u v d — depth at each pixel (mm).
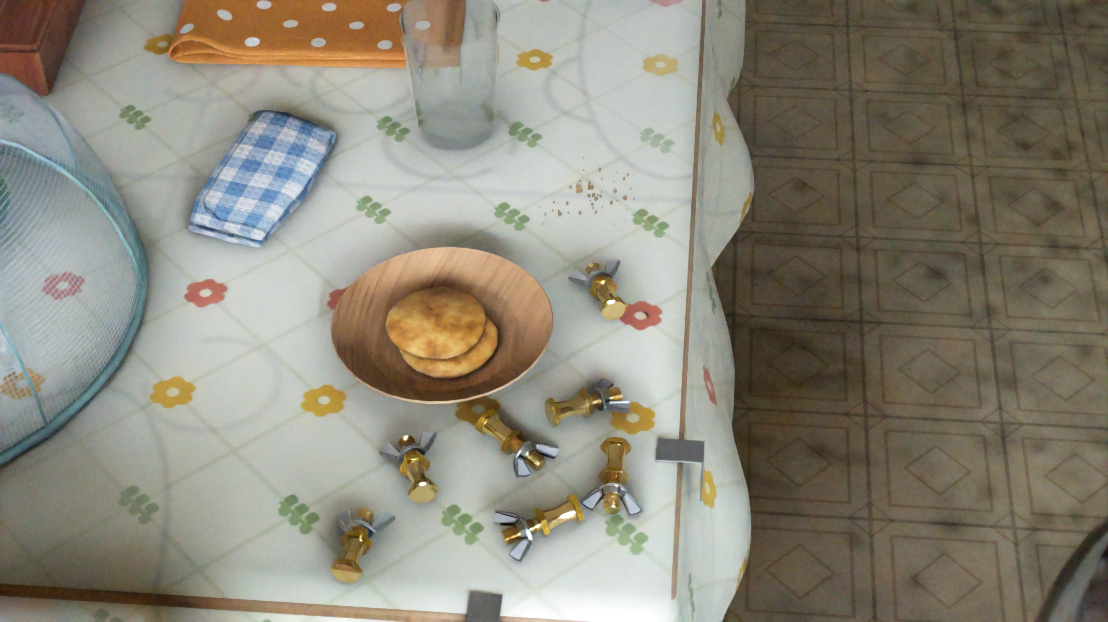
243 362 1140
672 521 1042
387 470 1074
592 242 1216
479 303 1151
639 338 1150
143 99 1337
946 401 2060
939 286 2196
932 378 2086
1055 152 2376
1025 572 1884
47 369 1138
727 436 1204
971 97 2463
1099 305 2168
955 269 2217
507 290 1167
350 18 1396
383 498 1058
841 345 2127
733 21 1570
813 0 2634
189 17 1374
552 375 1128
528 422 1099
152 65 1367
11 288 1192
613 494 1042
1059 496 1957
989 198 2312
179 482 1069
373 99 1333
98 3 1427
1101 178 2337
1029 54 2531
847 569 1890
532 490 1061
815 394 2071
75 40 1392
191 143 1299
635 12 1407
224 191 1235
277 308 1175
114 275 1132
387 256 1209
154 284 1193
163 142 1300
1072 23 2583
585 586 1010
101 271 1203
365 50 1363
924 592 1868
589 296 1178
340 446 1088
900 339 2132
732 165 1411
